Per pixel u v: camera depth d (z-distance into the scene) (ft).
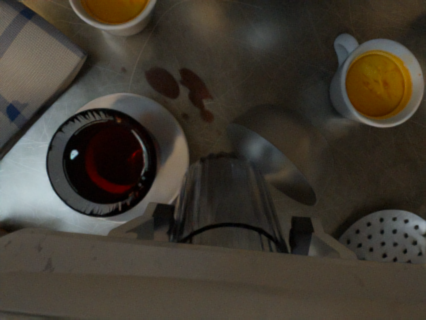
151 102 0.969
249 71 1.048
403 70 0.950
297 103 1.058
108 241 0.527
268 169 1.035
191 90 1.035
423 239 1.059
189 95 1.035
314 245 0.632
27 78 0.958
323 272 0.495
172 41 1.033
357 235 1.050
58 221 1.020
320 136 0.818
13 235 0.522
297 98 1.058
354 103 0.947
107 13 0.905
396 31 1.075
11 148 1.009
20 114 0.984
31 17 0.911
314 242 0.631
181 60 1.036
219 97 1.044
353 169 1.071
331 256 0.569
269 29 1.050
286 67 1.055
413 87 0.932
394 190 1.080
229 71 1.045
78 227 1.023
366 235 1.055
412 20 1.078
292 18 1.054
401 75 0.955
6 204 1.010
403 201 1.082
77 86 1.018
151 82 1.029
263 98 1.052
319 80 1.061
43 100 0.983
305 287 0.468
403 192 1.082
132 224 0.616
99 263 0.484
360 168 1.072
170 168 1.004
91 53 1.020
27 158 1.012
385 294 0.461
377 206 1.077
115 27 0.862
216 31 1.041
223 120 1.045
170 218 0.656
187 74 1.034
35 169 1.014
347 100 0.899
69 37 1.015
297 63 1.057
